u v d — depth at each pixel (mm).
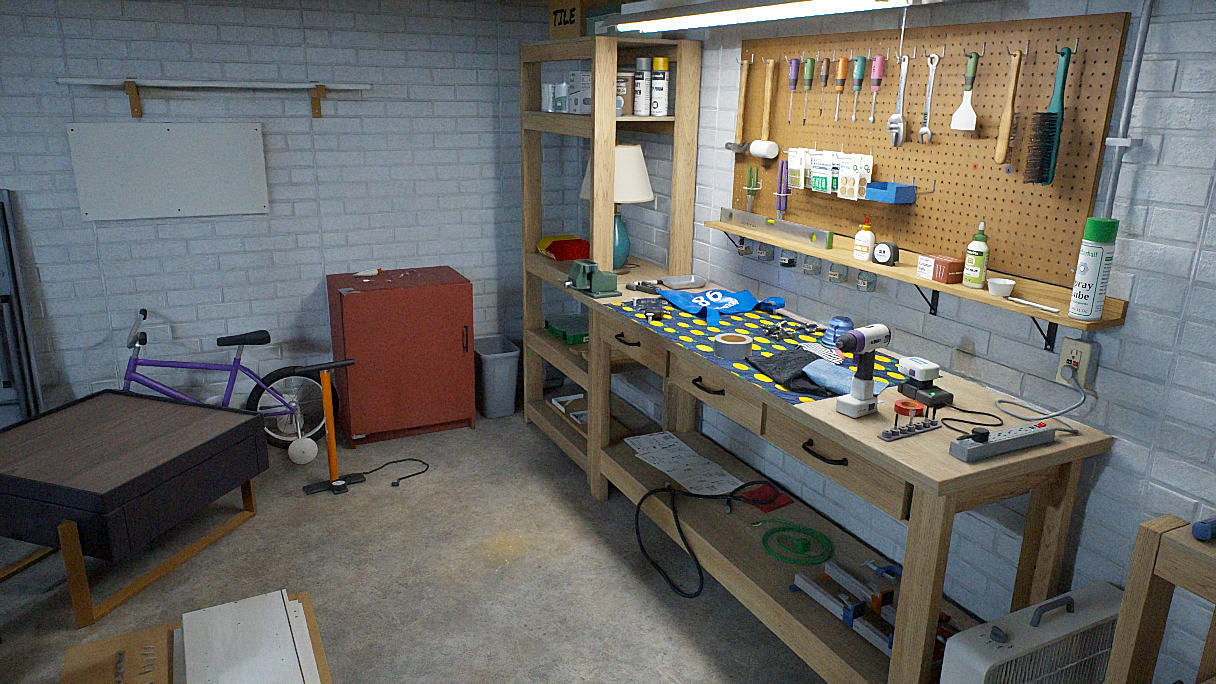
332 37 3757
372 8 3798
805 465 3009
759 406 2318
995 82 2101
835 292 2756
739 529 2767
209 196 3678
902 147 2396
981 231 2123
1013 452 1837
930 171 2316
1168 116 1768
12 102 3309
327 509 3348
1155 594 1500
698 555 2752
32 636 2563
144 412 3126
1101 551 2022
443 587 2842
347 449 3899
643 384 4070
